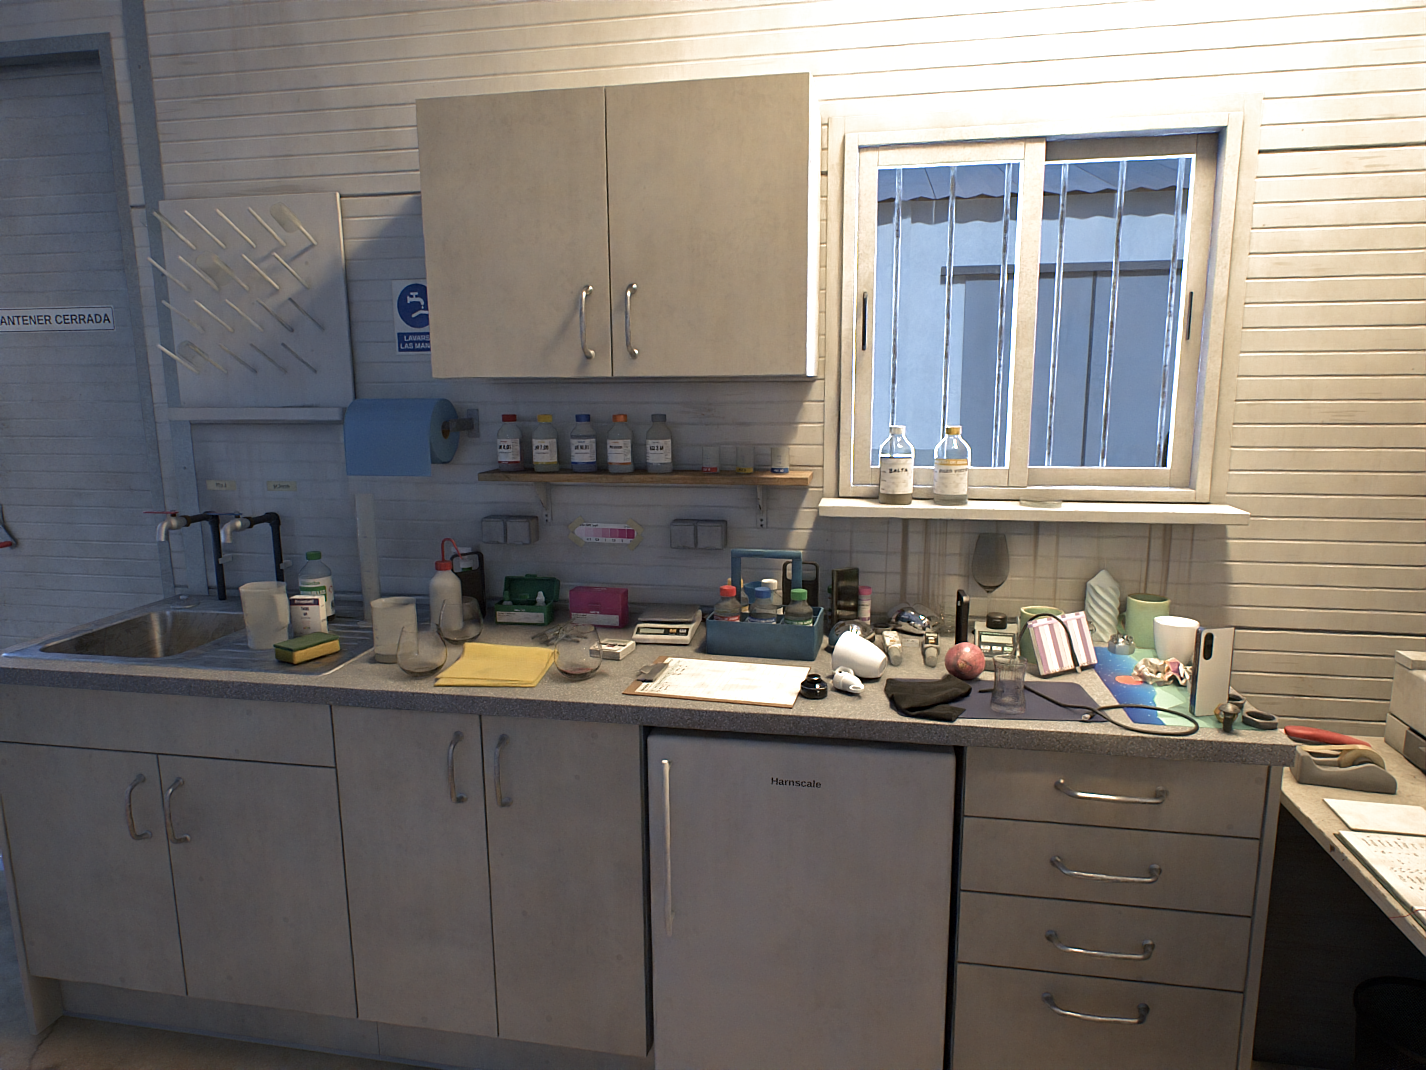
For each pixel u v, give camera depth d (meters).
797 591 1.841
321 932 1.846
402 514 2.288
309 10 2.106
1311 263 1.821
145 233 2.283
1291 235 1.819
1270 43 1.768
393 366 2.223
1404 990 1.852
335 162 2.159
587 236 1.777
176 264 2.267
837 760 1.558
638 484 2.161
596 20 1.993
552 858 1.716
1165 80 1.813
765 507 2.109
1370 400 1.846
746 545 2.138
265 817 1.821
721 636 1.864
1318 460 1.882
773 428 2.078
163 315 2.312
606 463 2.167
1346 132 1.771
